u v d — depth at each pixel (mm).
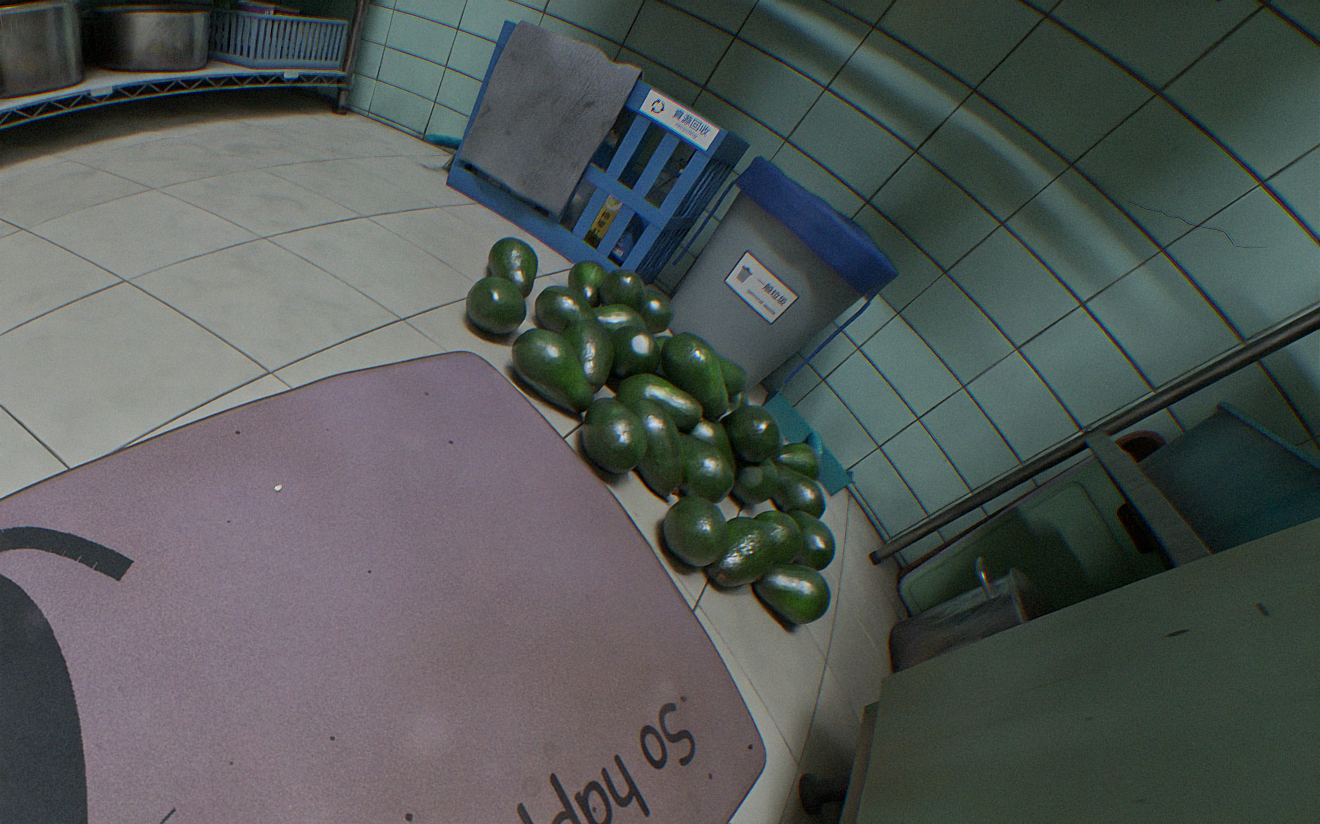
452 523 353
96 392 388
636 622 336
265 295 427
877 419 324
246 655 326
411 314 428
